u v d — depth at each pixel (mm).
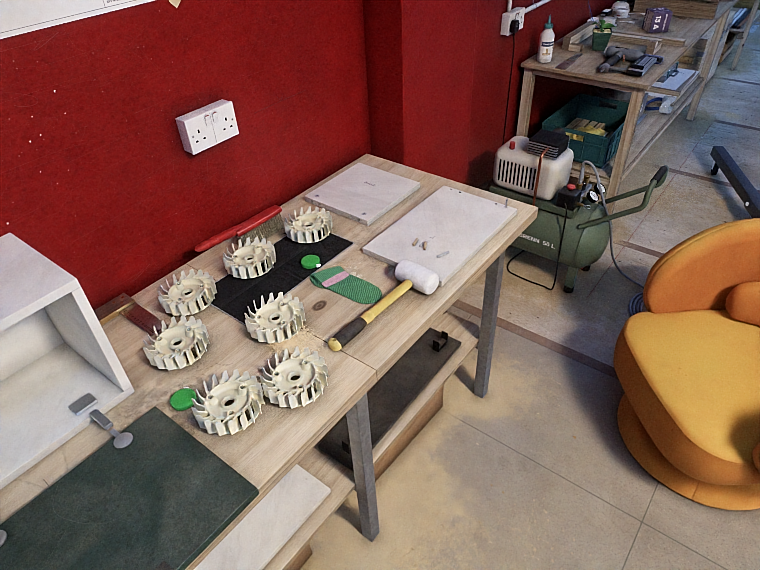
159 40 1198
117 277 1330
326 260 1437
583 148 2778
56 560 841
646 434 1805
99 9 1078
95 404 1074
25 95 1031
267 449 999
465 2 1833
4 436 1024
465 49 1943
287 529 1388
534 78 2708
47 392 1103
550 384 2101
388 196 1645
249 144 1507
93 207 1217
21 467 975
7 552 854
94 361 1120
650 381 1667
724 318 1829
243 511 927
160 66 1222
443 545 1644
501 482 1794
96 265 1274
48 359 1175
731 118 3880
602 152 2728
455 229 1494
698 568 1563
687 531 1646
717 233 1757
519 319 2384
